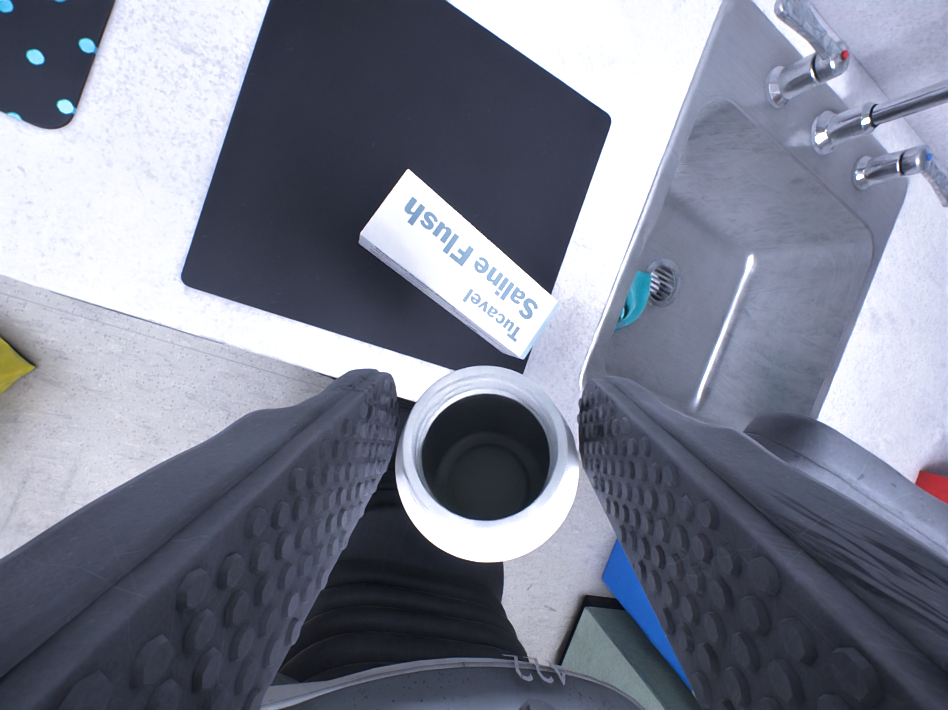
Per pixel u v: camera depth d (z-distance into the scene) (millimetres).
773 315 625
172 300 271
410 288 323
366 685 240
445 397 90
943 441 690
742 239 646
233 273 278
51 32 228
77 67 235
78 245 250
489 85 319
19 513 972
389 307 319
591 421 86
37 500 981
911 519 66
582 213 371
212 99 262
